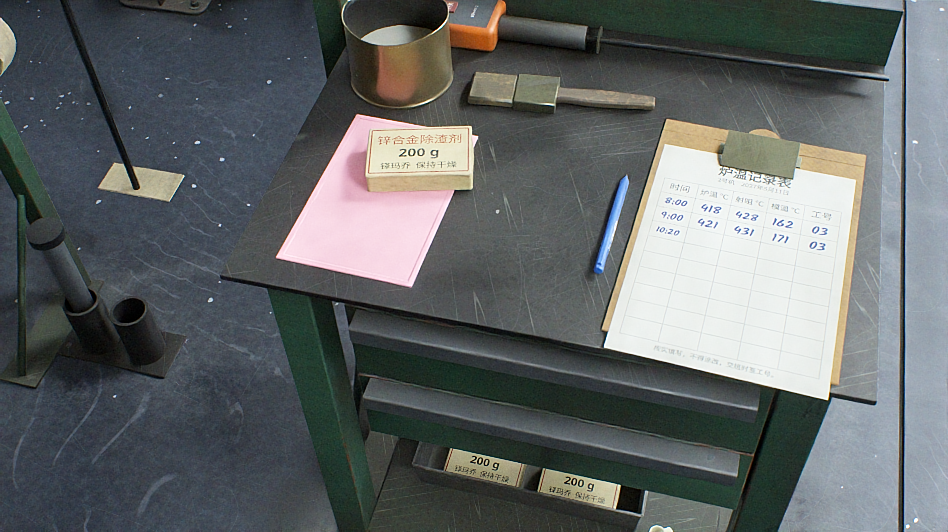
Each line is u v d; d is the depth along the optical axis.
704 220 1.104
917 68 2.485
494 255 1.087
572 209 1.126
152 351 1.975
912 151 2.303
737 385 1.036
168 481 1.834
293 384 1.959
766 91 1.240
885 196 2.217
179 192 2.303
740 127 1.201
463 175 1.130
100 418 1.925
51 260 1.823
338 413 1.306
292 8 2.734
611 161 1.172
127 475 1.845
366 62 1.202
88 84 2.560
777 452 1.111
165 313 2.081
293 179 1.172
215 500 1.806
